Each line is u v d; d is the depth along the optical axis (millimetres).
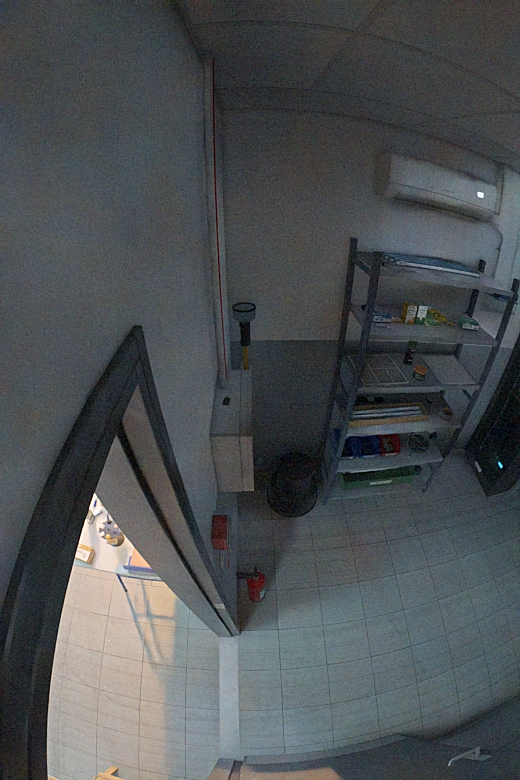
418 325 1593
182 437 587
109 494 447
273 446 2562
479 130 729
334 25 292
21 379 146
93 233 220
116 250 273
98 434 228
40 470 160
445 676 1140
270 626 1647
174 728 993
